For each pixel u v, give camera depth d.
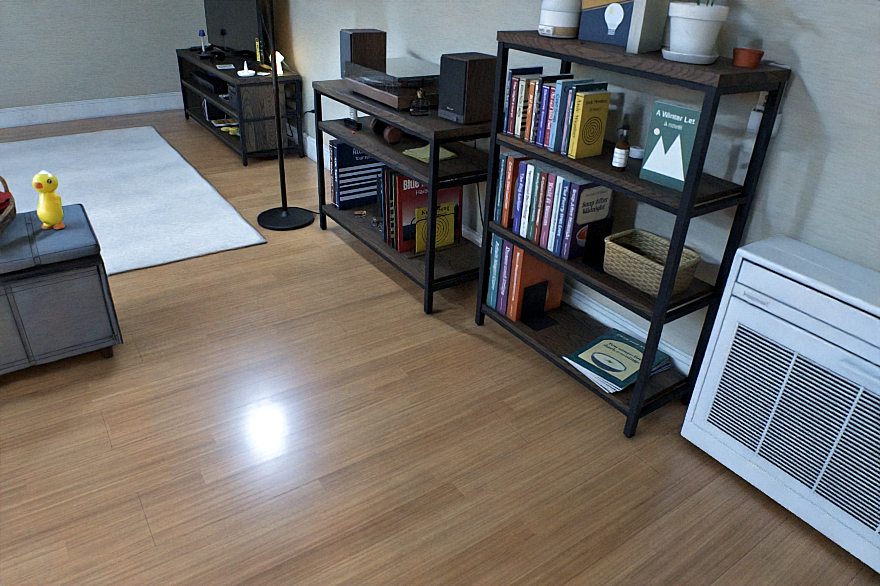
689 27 1.347
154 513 1.448
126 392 1.838
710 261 1.769
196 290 2.405
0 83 4.279
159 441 1.663
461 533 1.448
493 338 2.202
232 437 1.694
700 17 1.321
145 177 3.524
